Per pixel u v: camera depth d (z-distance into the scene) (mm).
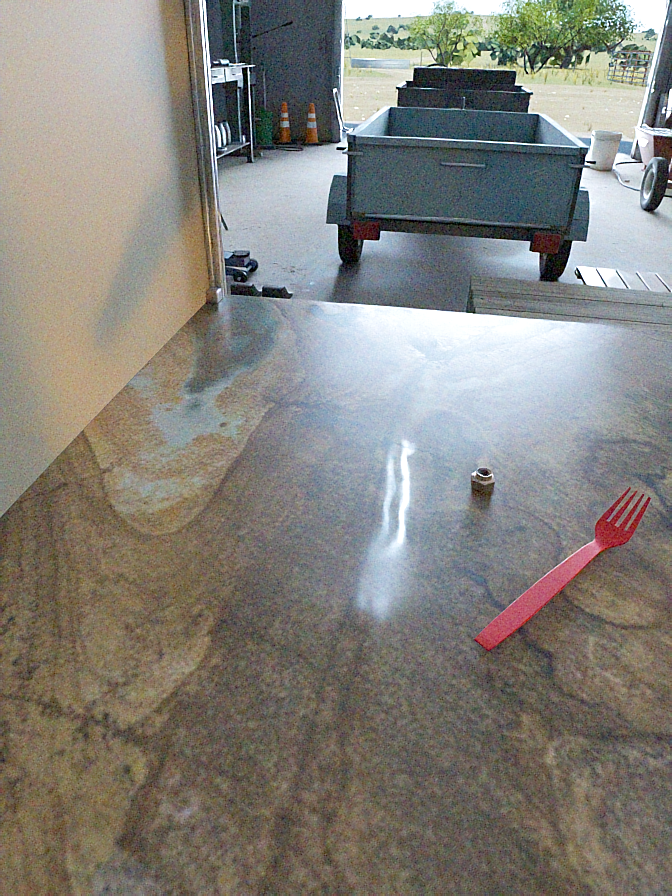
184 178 765
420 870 282
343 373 708
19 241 473
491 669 377
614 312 1731
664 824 298
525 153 2415
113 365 645
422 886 276
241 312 860
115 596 422
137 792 310
